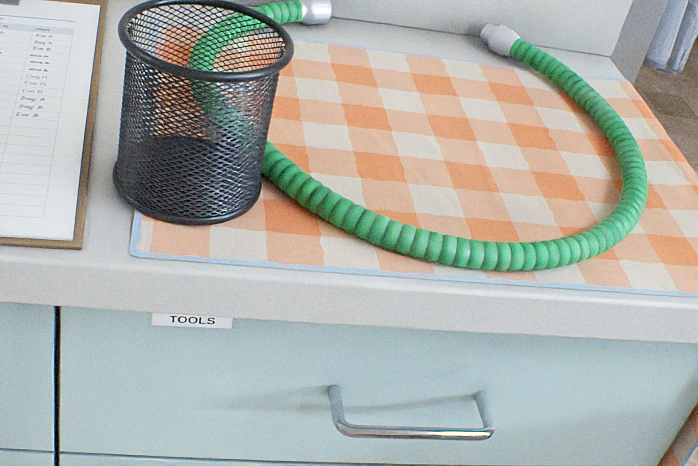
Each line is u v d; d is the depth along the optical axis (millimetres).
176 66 443
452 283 515
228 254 494
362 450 627
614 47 813
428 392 598
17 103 559
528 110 697
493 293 517
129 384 559
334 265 505
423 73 711
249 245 503
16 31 630
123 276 474
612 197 624
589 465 674
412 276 511
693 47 3283
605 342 591
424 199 574
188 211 510
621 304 535
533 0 774
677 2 831
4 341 524
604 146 680
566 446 655
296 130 606
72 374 547
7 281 466
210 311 496
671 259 579
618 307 536
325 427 607
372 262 514
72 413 568
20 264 460
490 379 598
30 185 499
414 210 562
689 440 662
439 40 769
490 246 519
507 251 521
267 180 554
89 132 553
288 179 536
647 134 706
